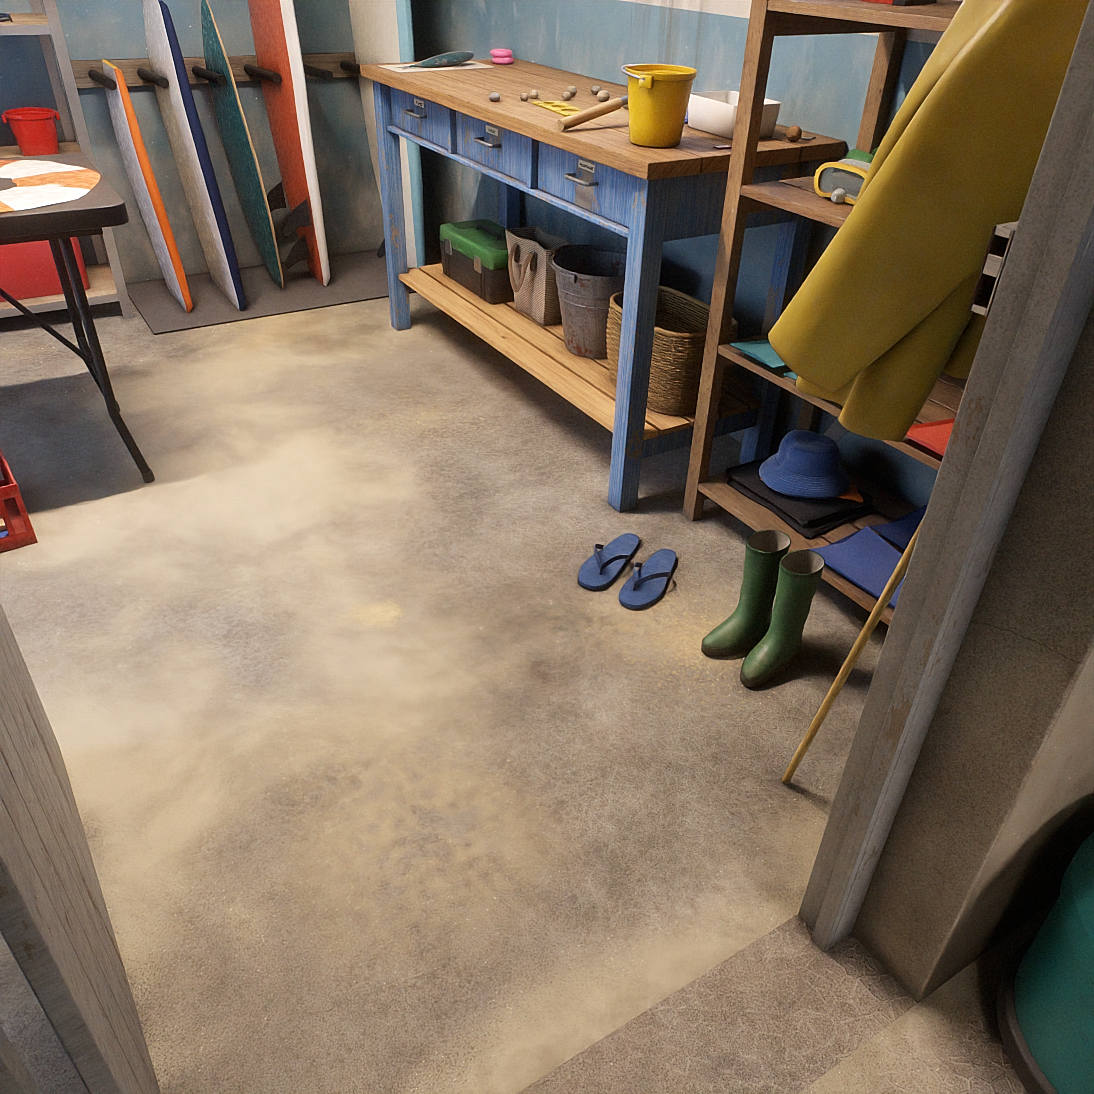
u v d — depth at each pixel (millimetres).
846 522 2211
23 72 3245
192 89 3548
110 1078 774
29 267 3276
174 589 2099
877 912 1363
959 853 1186
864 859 1287
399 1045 1268
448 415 2882
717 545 2323
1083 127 763
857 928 1416
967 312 1104
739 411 2501
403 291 3380
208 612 2034
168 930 1400
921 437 1724
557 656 1951
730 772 1698
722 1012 1322
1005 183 966
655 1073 1249
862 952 1407
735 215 1958
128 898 1442
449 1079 1234
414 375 3125
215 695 1820
